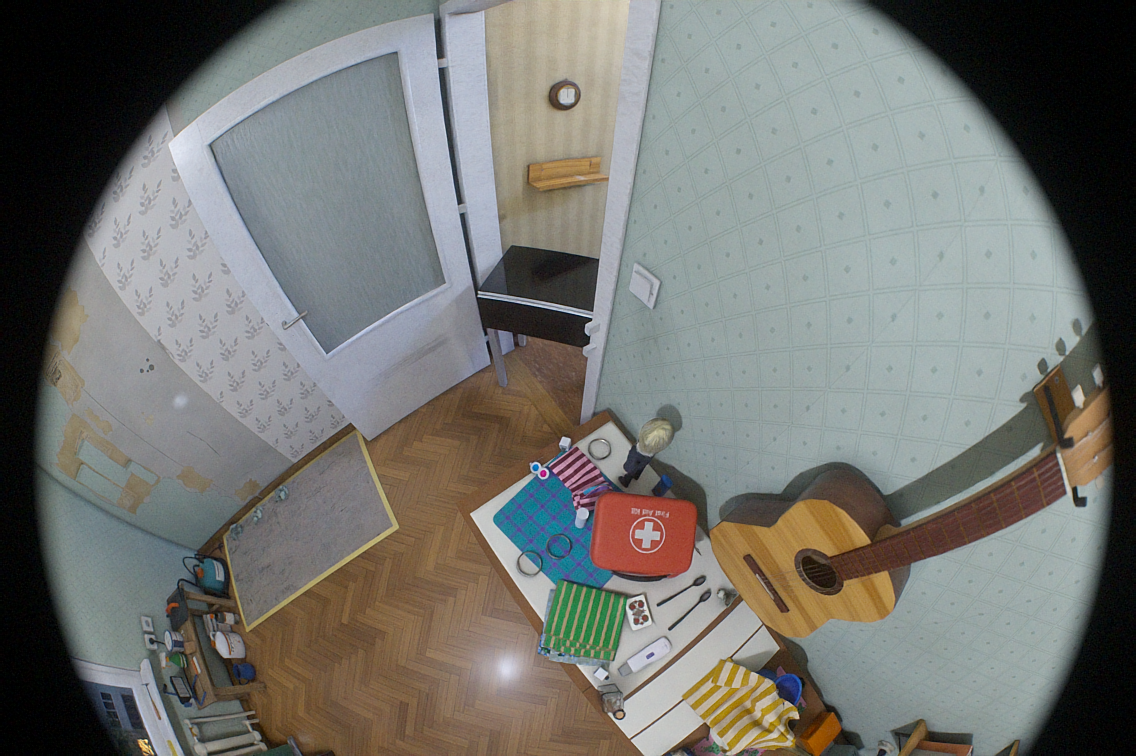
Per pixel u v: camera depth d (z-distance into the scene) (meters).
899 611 0.436
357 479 1.823
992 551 0.213
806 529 0.480
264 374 1.199
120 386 0.464
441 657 1.477
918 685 0.388
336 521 1.711
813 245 0.331
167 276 0.464
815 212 0.295
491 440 1.961
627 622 0.879
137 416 0.627
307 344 1.152
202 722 0.634
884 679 0.505
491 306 1.449
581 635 0.845
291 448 1.661
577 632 0.848
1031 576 0.126
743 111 0.260
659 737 0.740
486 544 0.950
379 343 1.455
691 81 0.270
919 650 0.387
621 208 0.580
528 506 0.998
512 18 0.489
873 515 0.381
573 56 0.763
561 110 1.032
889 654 0.480
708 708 0.771
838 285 0.335
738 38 0.156
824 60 0.106
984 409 0.197
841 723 0.733
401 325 1.469
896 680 0.462
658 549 0.794
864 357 0.356
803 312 0.413
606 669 0.825
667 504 0.807
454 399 2.061
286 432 1.552
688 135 0.359
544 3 0.445
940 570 0.326
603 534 0.794
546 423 2.019
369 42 0.311
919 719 0.373
